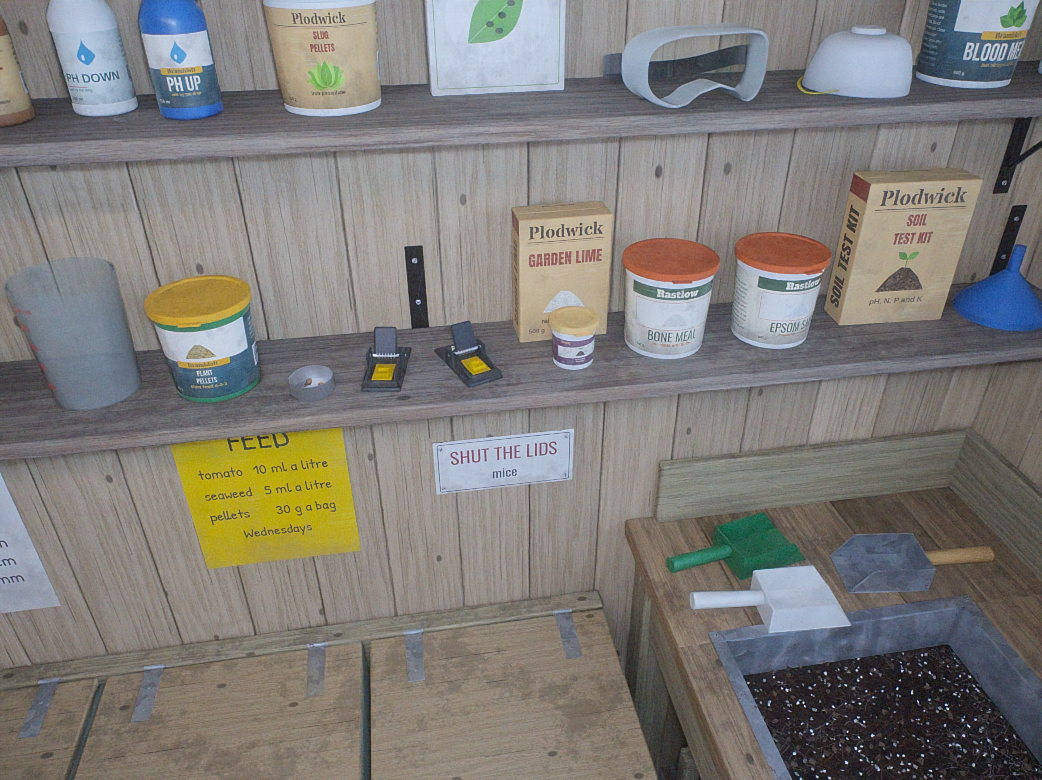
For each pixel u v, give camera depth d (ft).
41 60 2.808
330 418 3.015
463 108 2.710
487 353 3.401
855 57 2.801
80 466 3.698
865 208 3.318
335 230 3.313
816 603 3.913
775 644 3.802
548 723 3.967
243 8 2.830
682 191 3.488
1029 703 3.527
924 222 3.381
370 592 4.437
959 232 3.427
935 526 4.401
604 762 3.790
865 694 3.761
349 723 3.970
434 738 3.899
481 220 3.400
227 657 4.314
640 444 4.206
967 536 4.333
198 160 3.075
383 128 2.493
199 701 4.079
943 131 3.550
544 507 4.325
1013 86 2.987
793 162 3.505
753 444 4.344
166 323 2.863
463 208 3.358
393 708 4.042
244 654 4.328
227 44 2.882
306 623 4.478
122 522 3.903
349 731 3.932
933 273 3.521
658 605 3.962
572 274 3.356
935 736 3.574
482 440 3.999
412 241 3.396
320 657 4.305
